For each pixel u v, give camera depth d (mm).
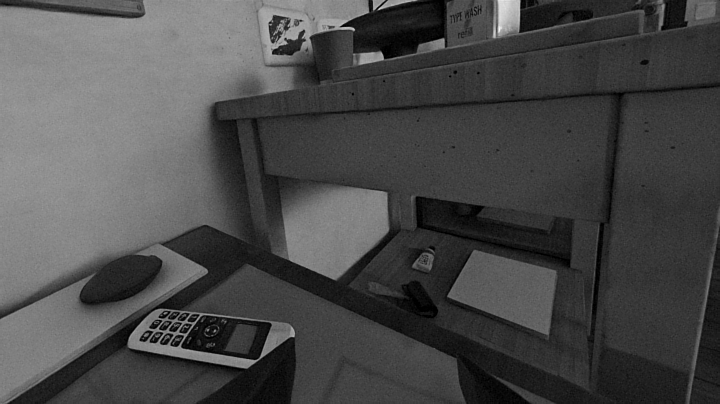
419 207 1258
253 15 666
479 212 1301
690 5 3746
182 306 335
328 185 909
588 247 816
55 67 412
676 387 234
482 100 262
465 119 306
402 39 621
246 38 654
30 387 255
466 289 806
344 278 1001
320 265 895
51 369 267
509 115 279
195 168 576
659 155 213
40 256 408
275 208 601
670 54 185
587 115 242
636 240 231
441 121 323
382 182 392
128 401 229
